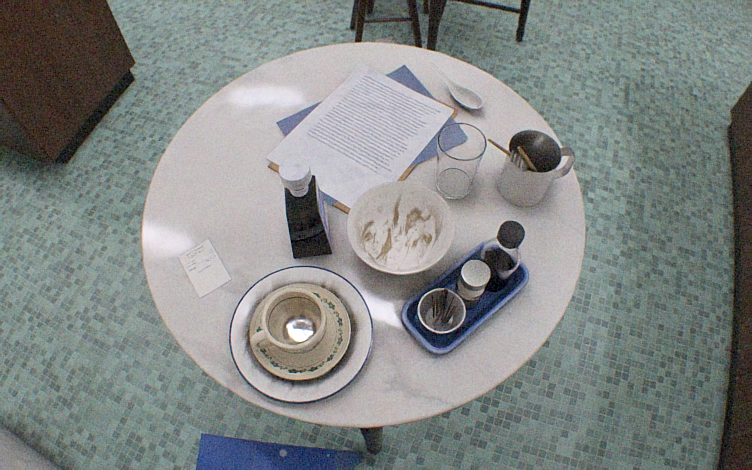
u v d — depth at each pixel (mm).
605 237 1626
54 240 1626
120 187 1740
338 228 786
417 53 992
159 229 786
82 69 1694
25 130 1522
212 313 714
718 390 1342
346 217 796
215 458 867
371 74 945
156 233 782
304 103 921
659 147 1831
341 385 643
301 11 2242
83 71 1703
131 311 1495
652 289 1526
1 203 1712
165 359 1419
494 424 1328
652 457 1255
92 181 1756
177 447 1287
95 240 1626
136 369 1400
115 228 1651
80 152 1831
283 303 666
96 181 1756
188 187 828
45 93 1556
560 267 750
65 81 1631
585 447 1284
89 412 1324
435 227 747
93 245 1616
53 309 1491
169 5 2317
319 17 2215
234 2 2300
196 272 747
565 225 787
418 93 924
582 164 1782
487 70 2028
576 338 1451
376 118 894
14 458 1042
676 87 2015
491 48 2102
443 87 941
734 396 1248
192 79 2019
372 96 922
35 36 1419
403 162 844
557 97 1955
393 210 771
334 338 680
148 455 1271
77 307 1497
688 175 1763
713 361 1392
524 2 1936
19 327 1453
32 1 1347
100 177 1765
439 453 1291
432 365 677
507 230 621
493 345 690
